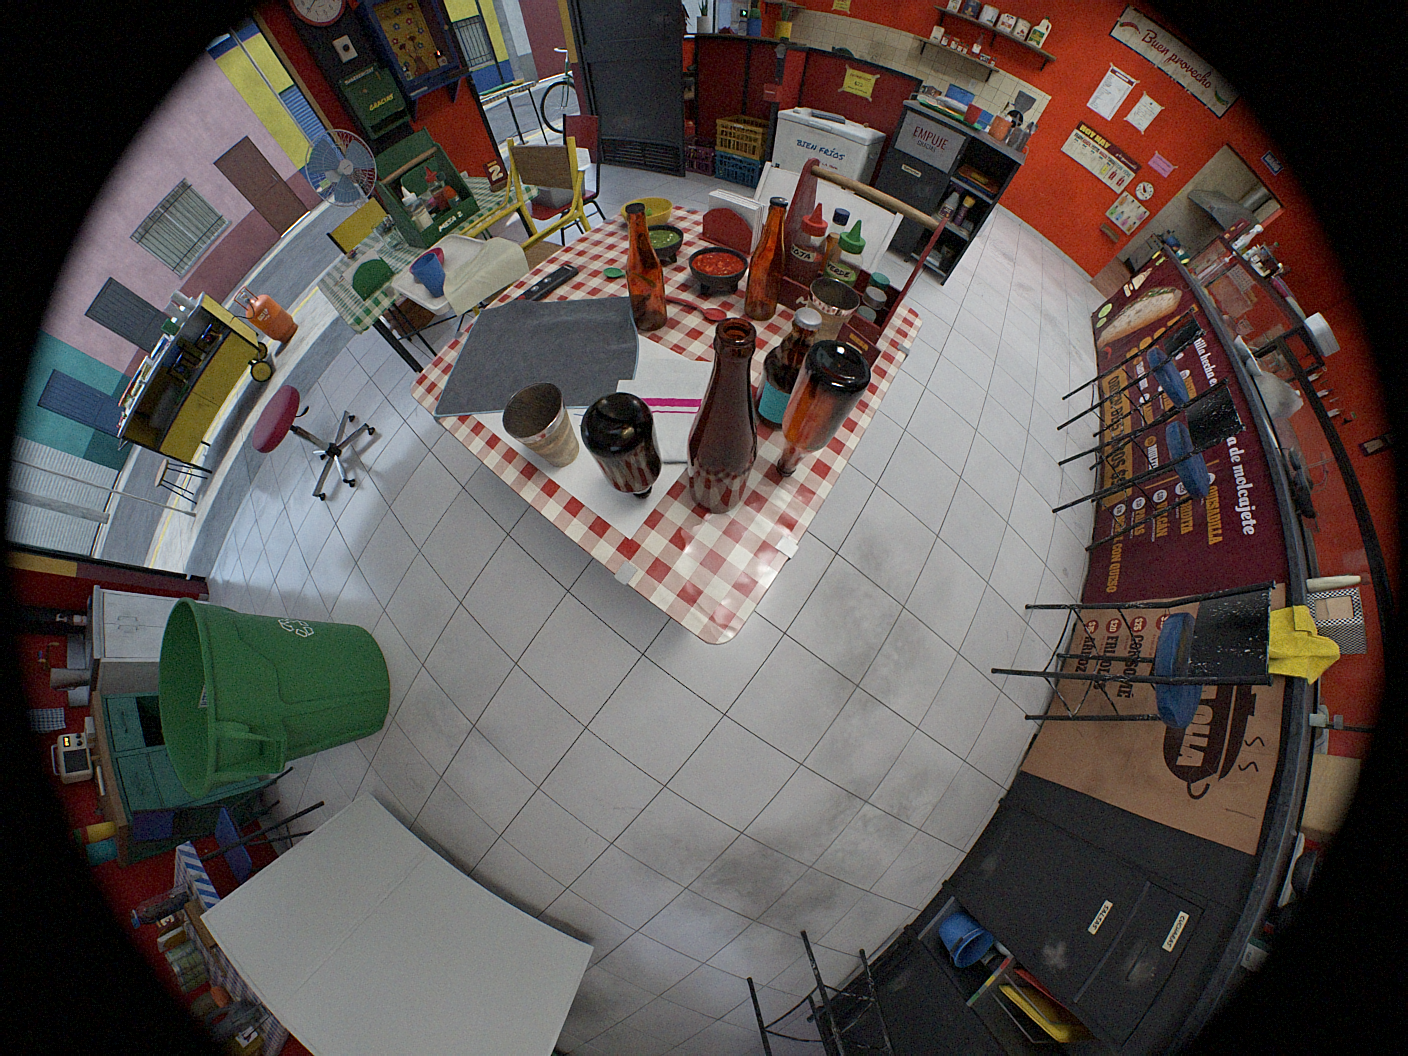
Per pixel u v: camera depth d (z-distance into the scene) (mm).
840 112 1157
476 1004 388
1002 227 2038
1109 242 1477
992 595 1177
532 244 617
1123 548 983
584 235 619
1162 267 864
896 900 879
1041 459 1338
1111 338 1429
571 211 613
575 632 1140
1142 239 1997
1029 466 1323
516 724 1059
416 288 575
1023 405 1415
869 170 1340
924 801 992
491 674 1096
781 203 325
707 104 1461
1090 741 732
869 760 1042
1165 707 400
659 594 440
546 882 904
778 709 1091
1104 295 1983
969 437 1342
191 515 1171
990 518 1252
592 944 831
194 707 380
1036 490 1296
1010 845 752
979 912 636
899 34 1066
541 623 1144
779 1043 655
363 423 1346
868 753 1049
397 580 1162
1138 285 1132
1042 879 542
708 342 529
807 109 1169
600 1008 719
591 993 746
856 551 1212
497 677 1095
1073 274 1983
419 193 1054
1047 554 1220
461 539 1205
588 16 727
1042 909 462
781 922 876
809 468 480
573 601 1163
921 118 809
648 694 1099
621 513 461
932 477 1287
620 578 442
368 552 1186
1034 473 1315
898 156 1059
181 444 961
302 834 700
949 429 1345
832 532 1227
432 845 901
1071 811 633
